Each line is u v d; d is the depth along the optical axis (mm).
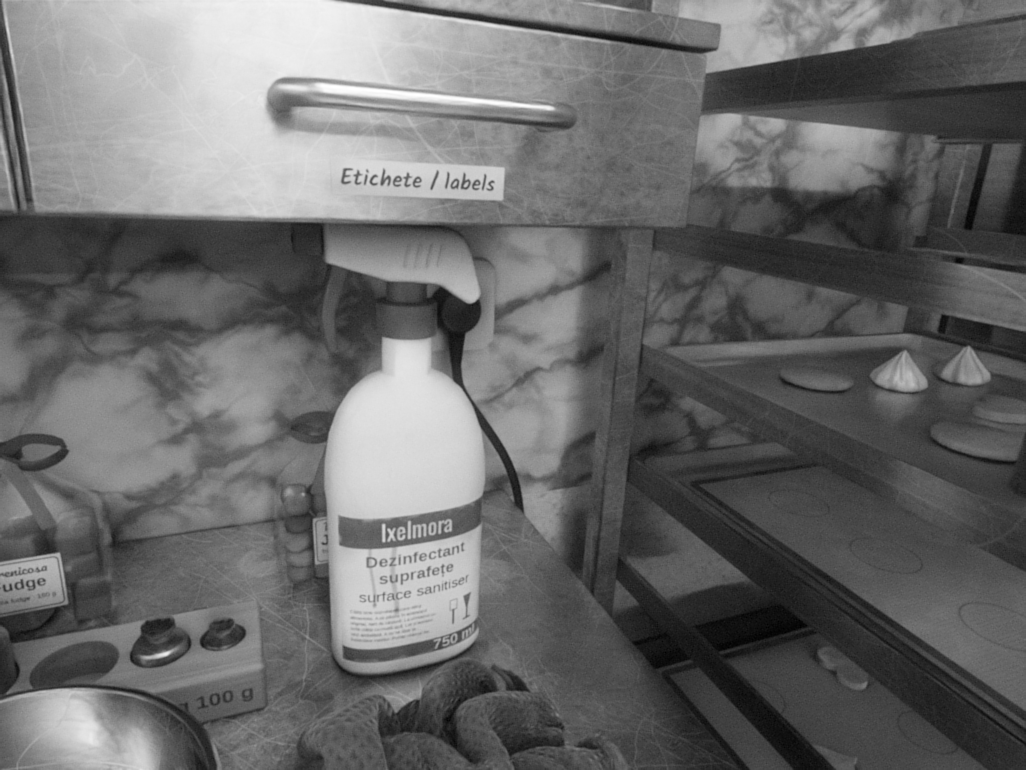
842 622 407
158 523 554
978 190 814
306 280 542
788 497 594
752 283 722
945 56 325
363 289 562
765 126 668
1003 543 316
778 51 648
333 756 282
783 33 645
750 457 668
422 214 293
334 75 264
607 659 438
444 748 312
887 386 562
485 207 303
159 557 520
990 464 418
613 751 324
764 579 466
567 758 328
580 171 316
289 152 266
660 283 676
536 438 674
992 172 710
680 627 563
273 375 555
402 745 309
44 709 297
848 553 508
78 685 300
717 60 626
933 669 368
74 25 228
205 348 528
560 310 641
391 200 286
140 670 365
